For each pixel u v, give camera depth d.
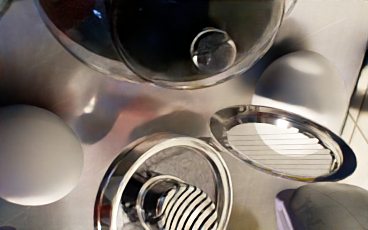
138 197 0.463
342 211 0.087
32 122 0.408
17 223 0.517
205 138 0.491
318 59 0.434
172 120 0.486
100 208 0.452
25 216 0.514
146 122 0.481
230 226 0.582
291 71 0.432
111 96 0.458
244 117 0.428
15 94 0.438
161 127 0.488
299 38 0.465
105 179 0.454
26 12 0.401
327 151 0.549
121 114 0.471
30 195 0.411
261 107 0.412
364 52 0.488
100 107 0.462
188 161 0.487
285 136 0.441
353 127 0.540
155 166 0.469
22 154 0.398
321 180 0.476
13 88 0.434
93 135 0.477
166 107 0.477
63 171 0.415
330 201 0.089
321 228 0.084
